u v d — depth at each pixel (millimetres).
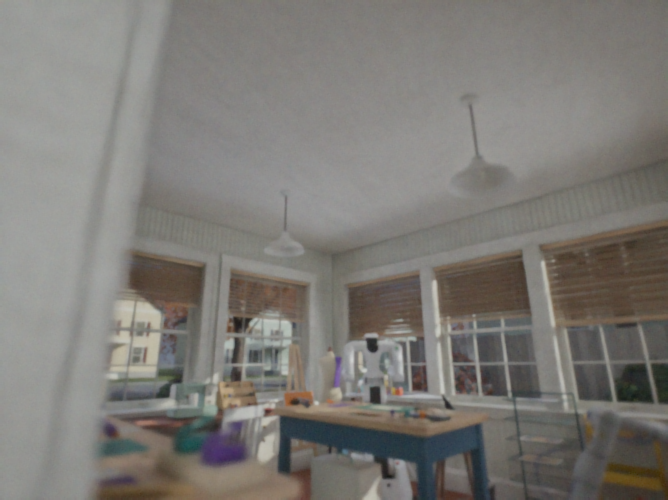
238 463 976
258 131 2577
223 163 2987
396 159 2943
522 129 2564
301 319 4911
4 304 476
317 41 1854
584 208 3296
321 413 2342
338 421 2199
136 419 3123
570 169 3099
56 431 486
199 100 2267
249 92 2204
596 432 1423
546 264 3468
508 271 3690
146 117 672
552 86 2159
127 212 615
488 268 3853
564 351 3294
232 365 4188
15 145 520
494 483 3102
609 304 3056
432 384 3978
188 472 979
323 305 5181
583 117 2434
